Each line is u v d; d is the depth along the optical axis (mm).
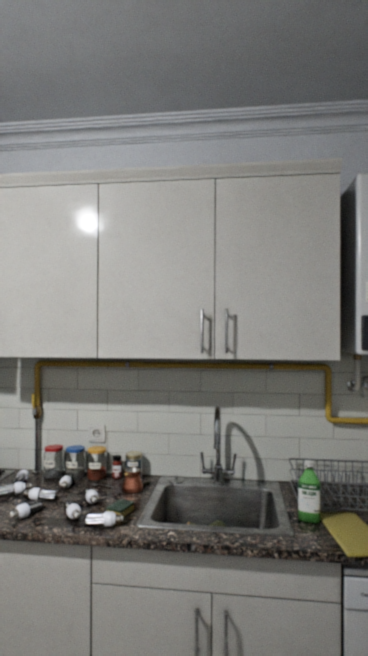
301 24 1328
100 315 1647
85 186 1660
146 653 1359
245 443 1892
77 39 1399
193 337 1600
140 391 1955
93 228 1654
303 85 1650
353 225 1617
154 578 1358
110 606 1375
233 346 1581
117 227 1642
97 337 1654
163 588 1354
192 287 1603
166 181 1619
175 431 1932
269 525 1722
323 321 1541
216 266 1592
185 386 1928
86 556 1387
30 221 1688
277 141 1895
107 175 1635
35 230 1685
